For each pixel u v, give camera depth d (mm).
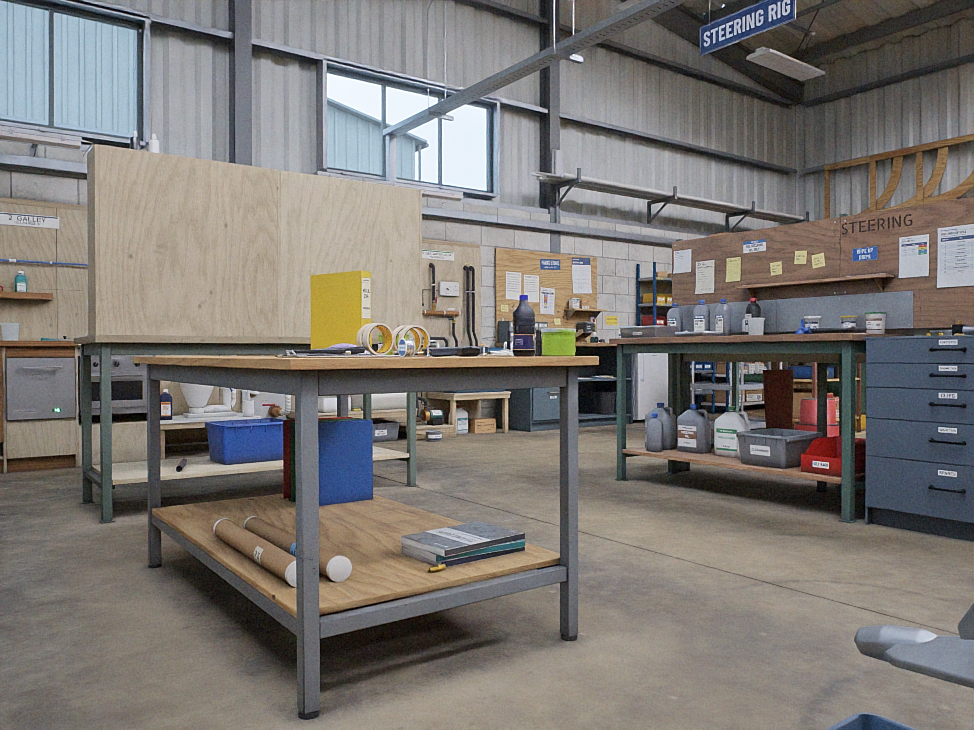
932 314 3844
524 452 6230
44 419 5299
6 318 5613
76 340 4074
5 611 2395
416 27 7964
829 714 1702
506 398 7744
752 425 6771
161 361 2541
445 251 7862
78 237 5888
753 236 4684
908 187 10588
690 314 5080
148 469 2890
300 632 1693
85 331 5922
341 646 2112
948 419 3269
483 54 8457
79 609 2416
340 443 2968
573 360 2091
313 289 2980
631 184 9820
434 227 7865
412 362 1793
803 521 3654
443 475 5069
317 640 1701
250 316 4035
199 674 1926
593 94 9455
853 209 11230
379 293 4482
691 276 5071
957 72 10084
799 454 4064
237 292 3993
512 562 2126
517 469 5322
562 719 1687
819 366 4438
